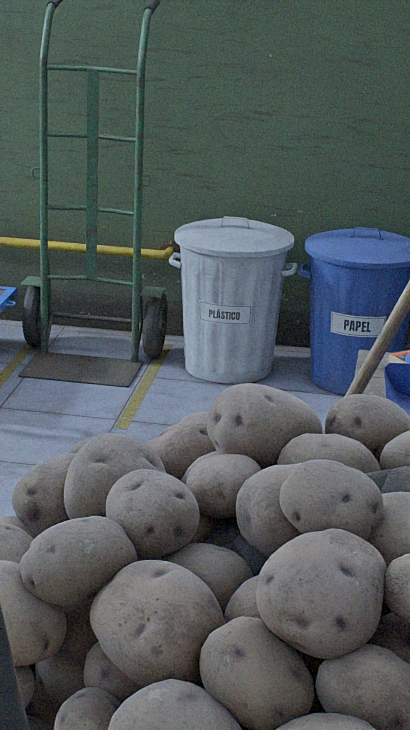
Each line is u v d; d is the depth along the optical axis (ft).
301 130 15.913
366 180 15.997
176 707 2.320
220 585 2.615
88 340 16.782
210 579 2.619
